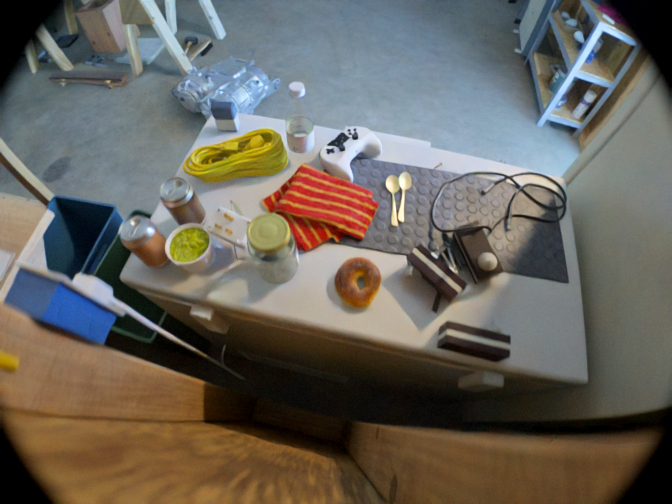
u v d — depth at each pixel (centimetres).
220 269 67.0
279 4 279.8
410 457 30.9
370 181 78.2
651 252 55.1
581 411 64.8
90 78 217.4
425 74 235.5
